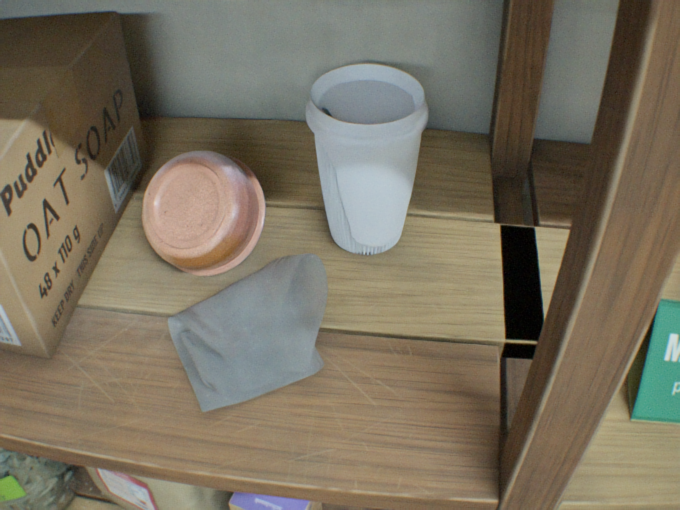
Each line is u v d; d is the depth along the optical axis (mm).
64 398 495
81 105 524
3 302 476
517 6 564
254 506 709
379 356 519
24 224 462
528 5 561
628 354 312
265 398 496
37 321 492
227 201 536
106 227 599
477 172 662
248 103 726
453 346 523
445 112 703
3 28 560
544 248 591
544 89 666
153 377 509
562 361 321
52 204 499
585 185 286
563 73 649
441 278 570
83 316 551
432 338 533
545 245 593
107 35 548
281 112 730
